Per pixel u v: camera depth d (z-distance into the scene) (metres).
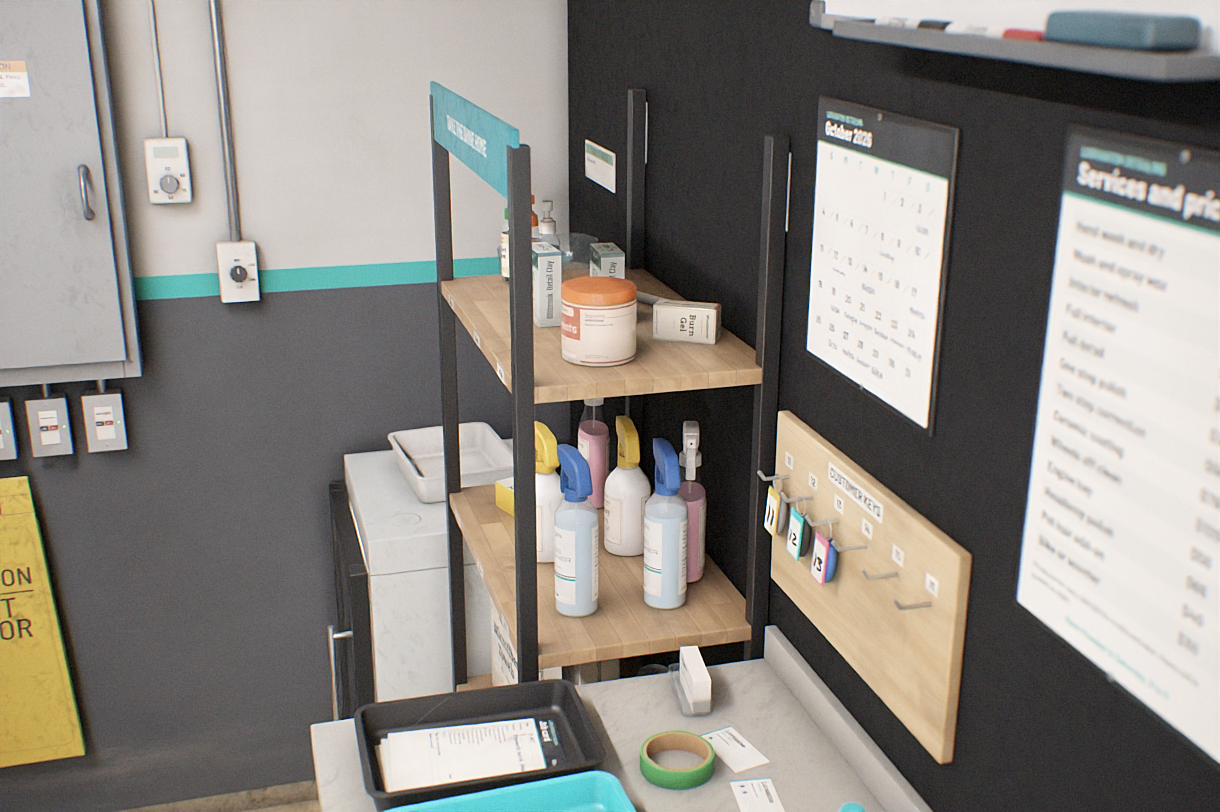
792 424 1.704
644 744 1.628
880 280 1.459
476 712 1.715
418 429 2.762
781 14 1.667
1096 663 1.142
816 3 1.527
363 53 2.578
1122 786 1.133
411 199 2.691
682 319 1.862
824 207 1.580
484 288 2.165
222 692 2.914
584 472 1.831
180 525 2.771
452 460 2.316
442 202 2.170
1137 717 1.105
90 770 2.886
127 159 2.521
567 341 1.768
